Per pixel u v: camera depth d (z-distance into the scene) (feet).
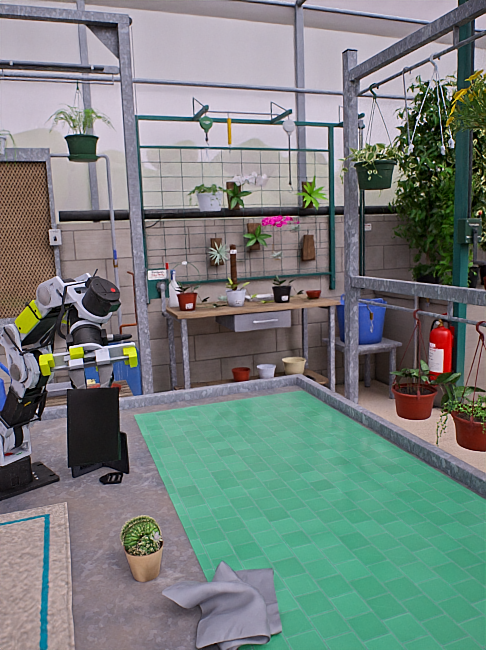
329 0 12.606
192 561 2.882
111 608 2.524
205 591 2.400
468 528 3.080
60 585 2.687
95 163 11.527
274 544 3.009
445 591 2.543
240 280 12.836
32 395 3.560
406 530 3.092
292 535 3.094
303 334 13.152
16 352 3.407
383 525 3.157
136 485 3.815
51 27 10.883
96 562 2.900
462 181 10.748
